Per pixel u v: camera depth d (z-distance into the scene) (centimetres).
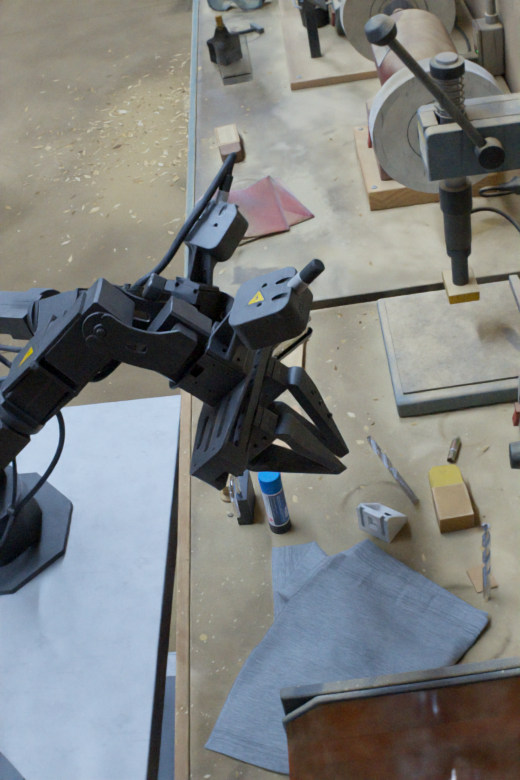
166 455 146.9
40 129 400.9
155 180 357.5
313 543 122.6
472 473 127.9
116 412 155.0
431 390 135.4
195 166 192.0
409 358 139.9
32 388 75.8
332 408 140.0
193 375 75.6
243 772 103.9
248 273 164.7
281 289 70.0
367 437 134.0
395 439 134.2
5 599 132.6
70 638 126.6
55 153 384.3
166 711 179.8
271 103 204.4
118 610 128.7
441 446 132.0
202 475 73.6
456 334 141.9
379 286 157.1
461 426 133.9
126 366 288.3
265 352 79.8
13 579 133.7
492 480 126.6
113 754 114.1
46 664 124.3
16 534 134.7
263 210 175.4
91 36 460.8
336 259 163.7
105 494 143.3
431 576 117.9
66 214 351.1
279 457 78.8
